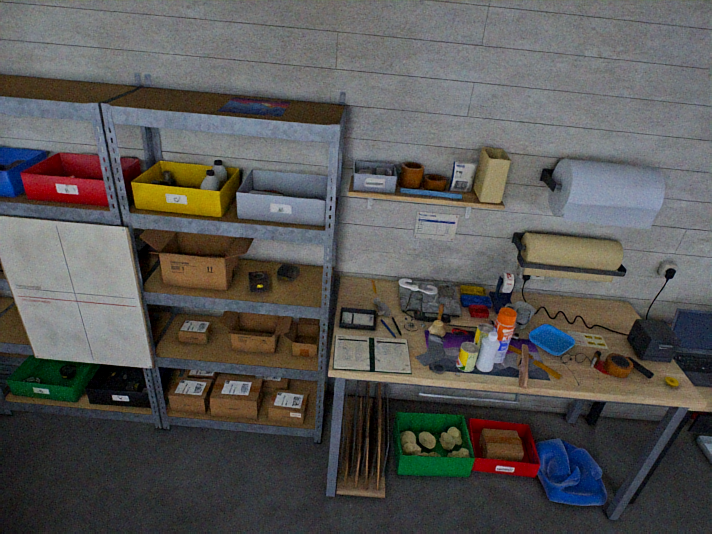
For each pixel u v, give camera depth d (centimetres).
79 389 267.5
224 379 272.4
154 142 222.0
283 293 228.4
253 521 228.6
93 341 233.2
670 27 189.8
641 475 225.3
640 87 202.0
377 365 196.8
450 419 277.0
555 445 266.1
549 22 190.7
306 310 221.8
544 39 194.0
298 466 256.7
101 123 179.4
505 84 203.7
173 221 200.3
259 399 270.0
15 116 218.8
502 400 199.9
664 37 191.8
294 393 273.1
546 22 190.8
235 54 201.6
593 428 297.1
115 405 266.9
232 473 249.7
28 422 265.8
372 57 200.2
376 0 189.1
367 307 233.6
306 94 209.0
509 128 213.2
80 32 199.2
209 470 250.1
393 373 195.1
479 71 201.4
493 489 254.4
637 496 249.6
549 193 222.0
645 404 202.6
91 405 265.8
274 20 194.2
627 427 300.1
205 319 270.1
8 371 277.4
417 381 194.8
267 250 251.0
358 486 245.0
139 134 221.1
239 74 205.7
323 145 220.6
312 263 254.1
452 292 241.9
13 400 263.9
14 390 264.7
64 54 203.9
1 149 220.6
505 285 235.9
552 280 253.9
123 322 226.2
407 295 239.5
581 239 228.4
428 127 214.4
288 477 250.5
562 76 201.1
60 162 222.1
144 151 224.5
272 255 252.5
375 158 222.9
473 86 204.6
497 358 204.1
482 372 199.9
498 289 240.5
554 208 214.8
